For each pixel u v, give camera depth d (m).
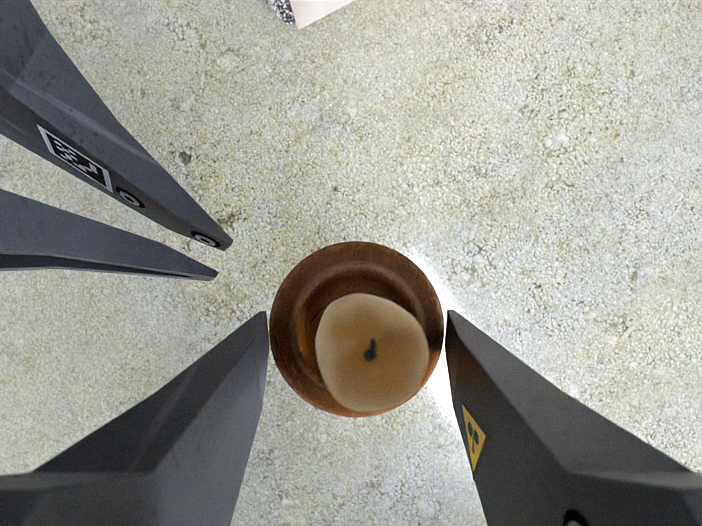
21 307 0.353
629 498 0.057
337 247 0.126
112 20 0.350
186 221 0.130
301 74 0.345
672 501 0.050
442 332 0.126
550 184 0.338
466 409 0.108
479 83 0.340
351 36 0.343
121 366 0.351
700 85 0.334
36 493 0.050
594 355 0.338
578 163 0.338
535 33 0.338
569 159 0.338
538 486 0.078
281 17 0.327
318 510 0.346
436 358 0.126
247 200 0.347
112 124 0.122
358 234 0.344
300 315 0.119
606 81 0.337
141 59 0.349
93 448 0.076
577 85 0.337
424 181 0.342
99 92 0.350
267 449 0.347
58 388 0.352
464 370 0.108
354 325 0.073
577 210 0.338
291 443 0.346
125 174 0.123
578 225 0.338
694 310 0.335
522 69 0.339
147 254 0.125
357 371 0.072
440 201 0.341
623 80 0.336
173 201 0.128
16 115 0.124
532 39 0.338
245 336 0.111
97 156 0.120
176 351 0.349
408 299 0.119
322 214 0.345
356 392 0.072
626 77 0.336
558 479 0.072
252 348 0.109
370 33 0.343
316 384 0.122
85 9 0.350
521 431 0.083
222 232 0.134
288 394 0.346
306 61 0.345
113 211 0.350
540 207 0.339
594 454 0.073
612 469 0.070
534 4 0.338
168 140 0.349
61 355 0.352
